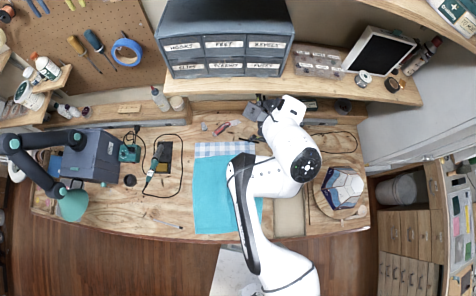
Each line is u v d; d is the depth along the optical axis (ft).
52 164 2.922
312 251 4.952
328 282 4.615
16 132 4.043
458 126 1.203
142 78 2.225
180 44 1.211
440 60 1.318
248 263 1.004
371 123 2.852
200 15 1.174
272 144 1.280
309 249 4.975
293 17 1.503
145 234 2.627
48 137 1.640
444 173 2.678
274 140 1.253
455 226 2.255
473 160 2.591
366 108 2.970
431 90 1.536
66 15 1.104
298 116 1.414
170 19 1.169
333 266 4.772
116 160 2.814
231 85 1.589
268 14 1.178
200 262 4.884
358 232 5.068
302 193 2.827
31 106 1.808
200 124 3.188
